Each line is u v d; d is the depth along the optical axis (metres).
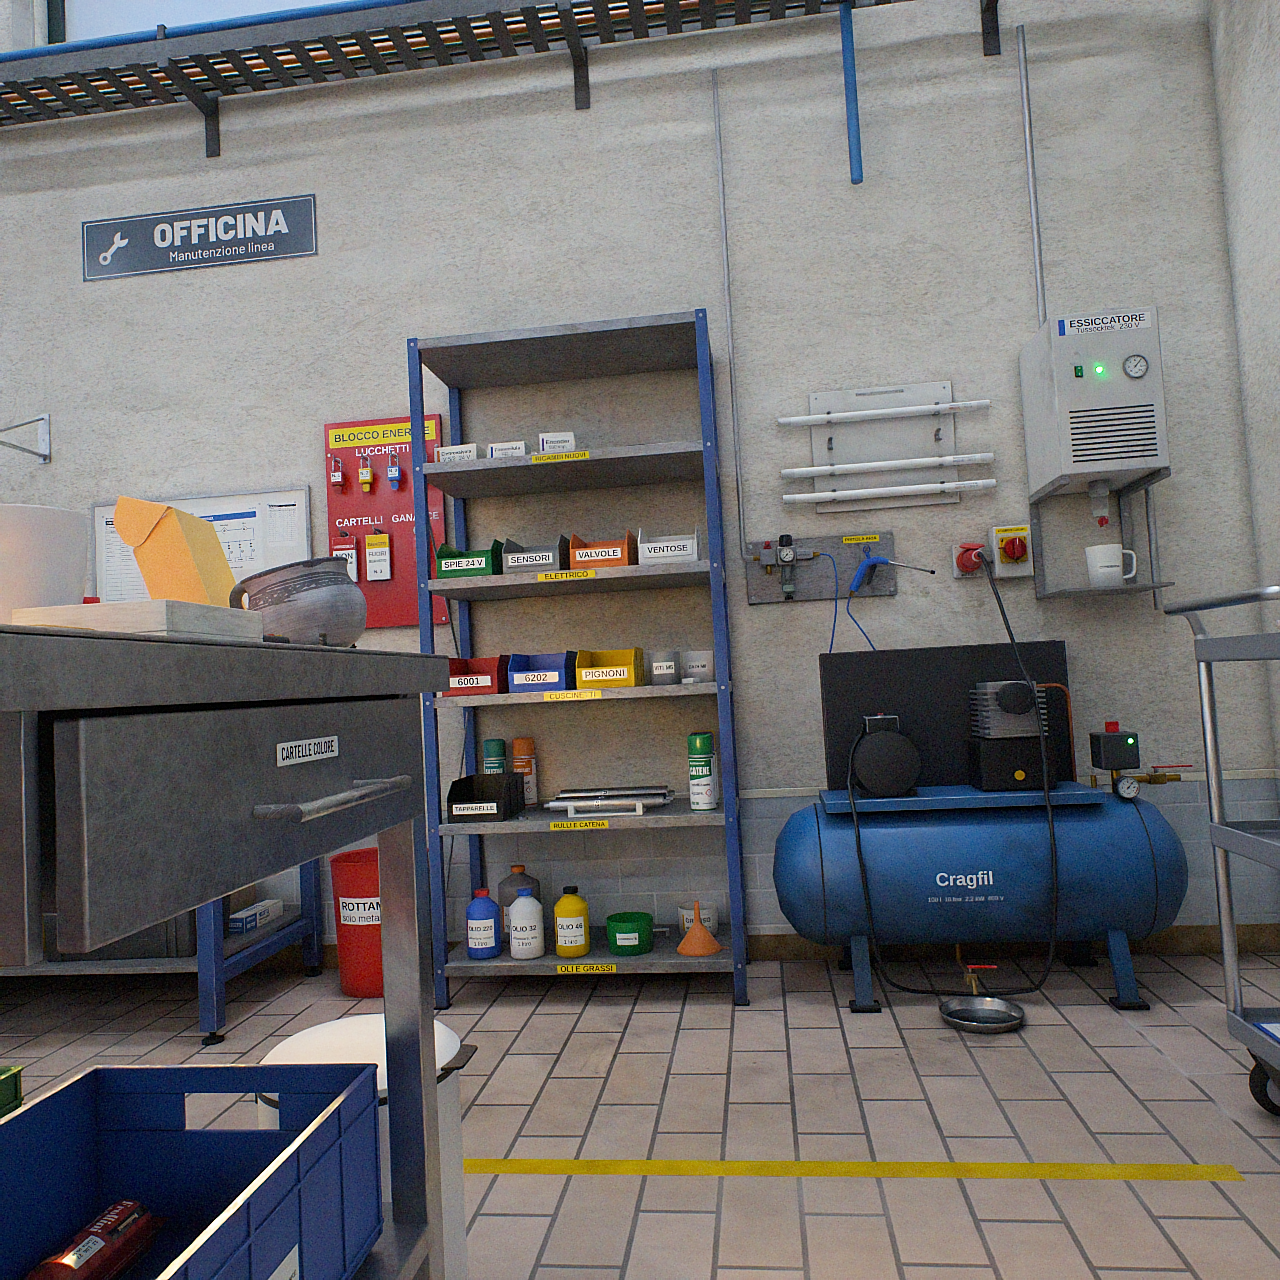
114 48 2.881
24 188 3.179
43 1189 0.903
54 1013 2.636
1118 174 2.738
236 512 3.018
